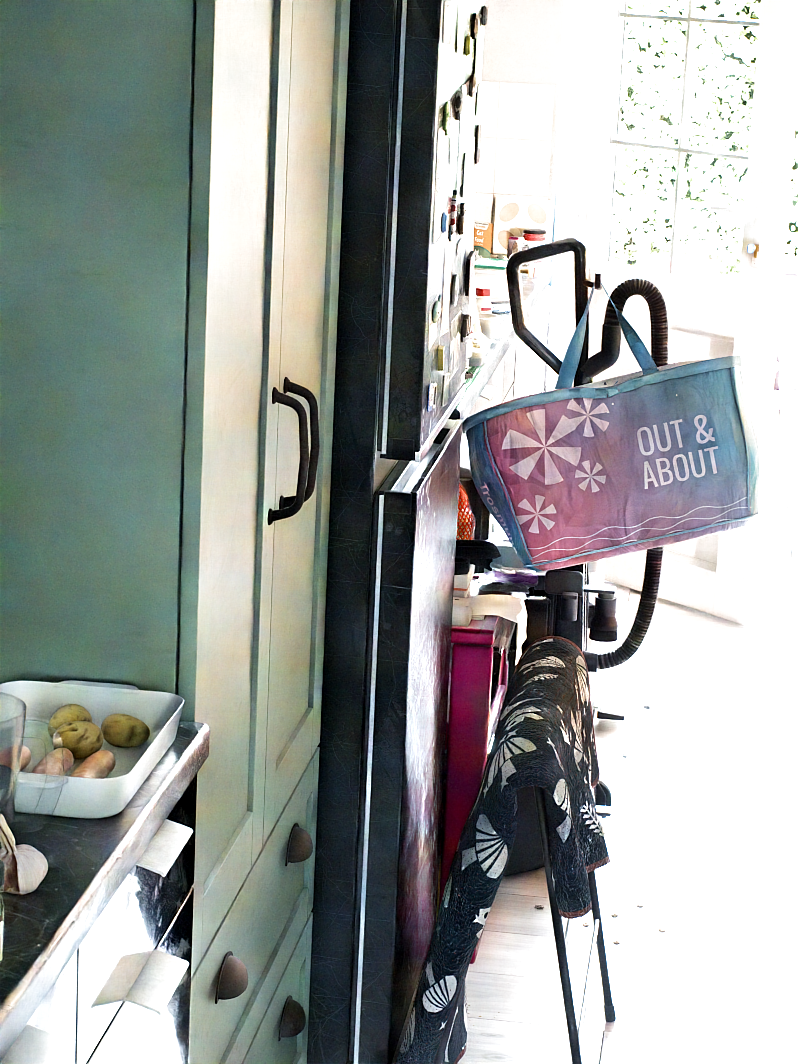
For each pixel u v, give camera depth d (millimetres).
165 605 2639
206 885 2827
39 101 2538
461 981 3554
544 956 4414
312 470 3083
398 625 3594
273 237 2914
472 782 4284
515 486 4611
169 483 2609
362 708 3629
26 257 2576
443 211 3602
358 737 3639
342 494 3561
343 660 3616
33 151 2550
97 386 2596
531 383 6627
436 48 3404
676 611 6822
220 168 2579
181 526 2627
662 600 6934
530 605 4786
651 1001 4245
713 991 4299
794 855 4980
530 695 3702
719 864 4909
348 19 3352
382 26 3407
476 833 3502
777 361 10469
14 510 2639
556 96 6915
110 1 2506
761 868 4899
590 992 4270
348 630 3605
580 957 4418
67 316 2584
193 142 2528
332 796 3665
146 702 2608
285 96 2923
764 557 7507
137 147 2535
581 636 4827
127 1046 2425
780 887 4802
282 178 2944
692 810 5218
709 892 4758
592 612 4969
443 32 3438
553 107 6923
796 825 5155
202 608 2660
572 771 3598
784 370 9973
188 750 2569
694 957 4442
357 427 3537
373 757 3643
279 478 3081
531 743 3502
